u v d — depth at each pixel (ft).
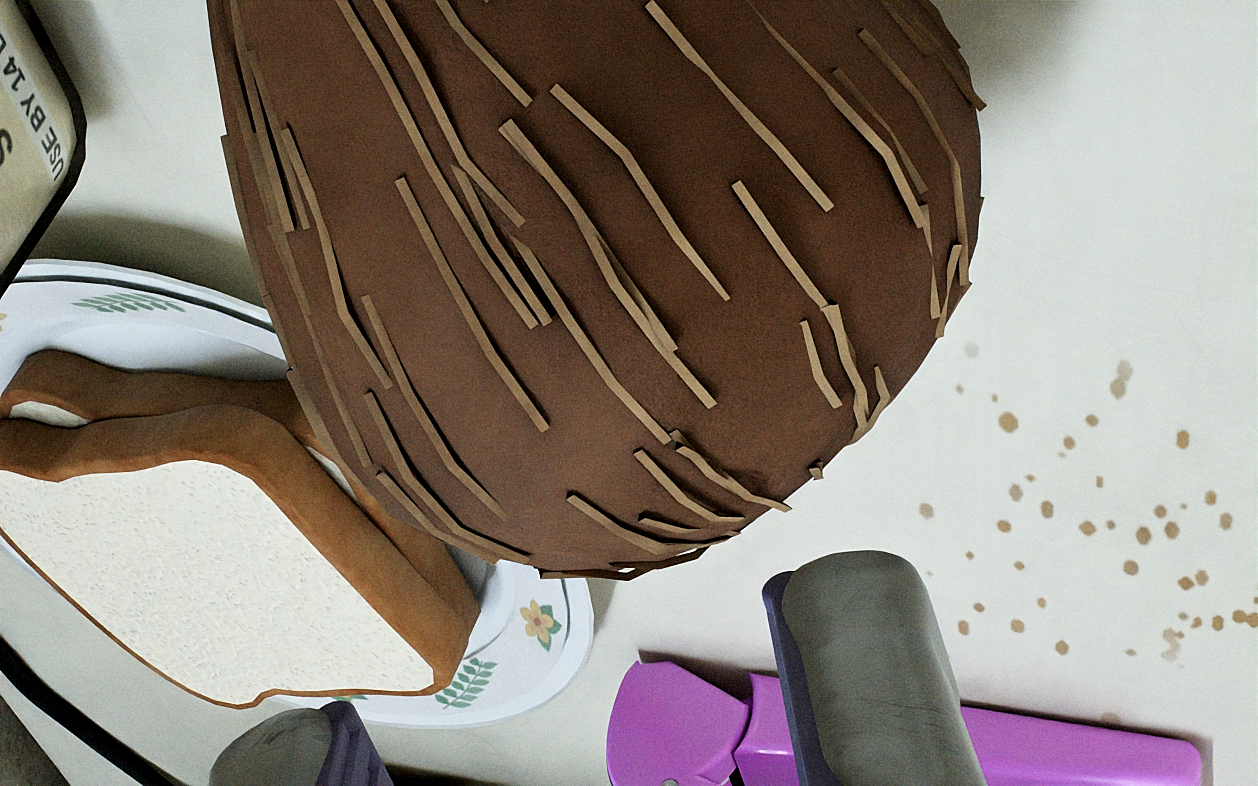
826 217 0.751
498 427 0.762
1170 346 1.071
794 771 1.446
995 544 1.264
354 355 0.784
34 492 1.408
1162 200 0.991
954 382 1.152
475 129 0.720
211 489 1.314
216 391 1.358
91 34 1.153
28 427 1.412
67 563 1.480
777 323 0.752
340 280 0.770
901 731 0.473
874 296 0.779
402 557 1.378
